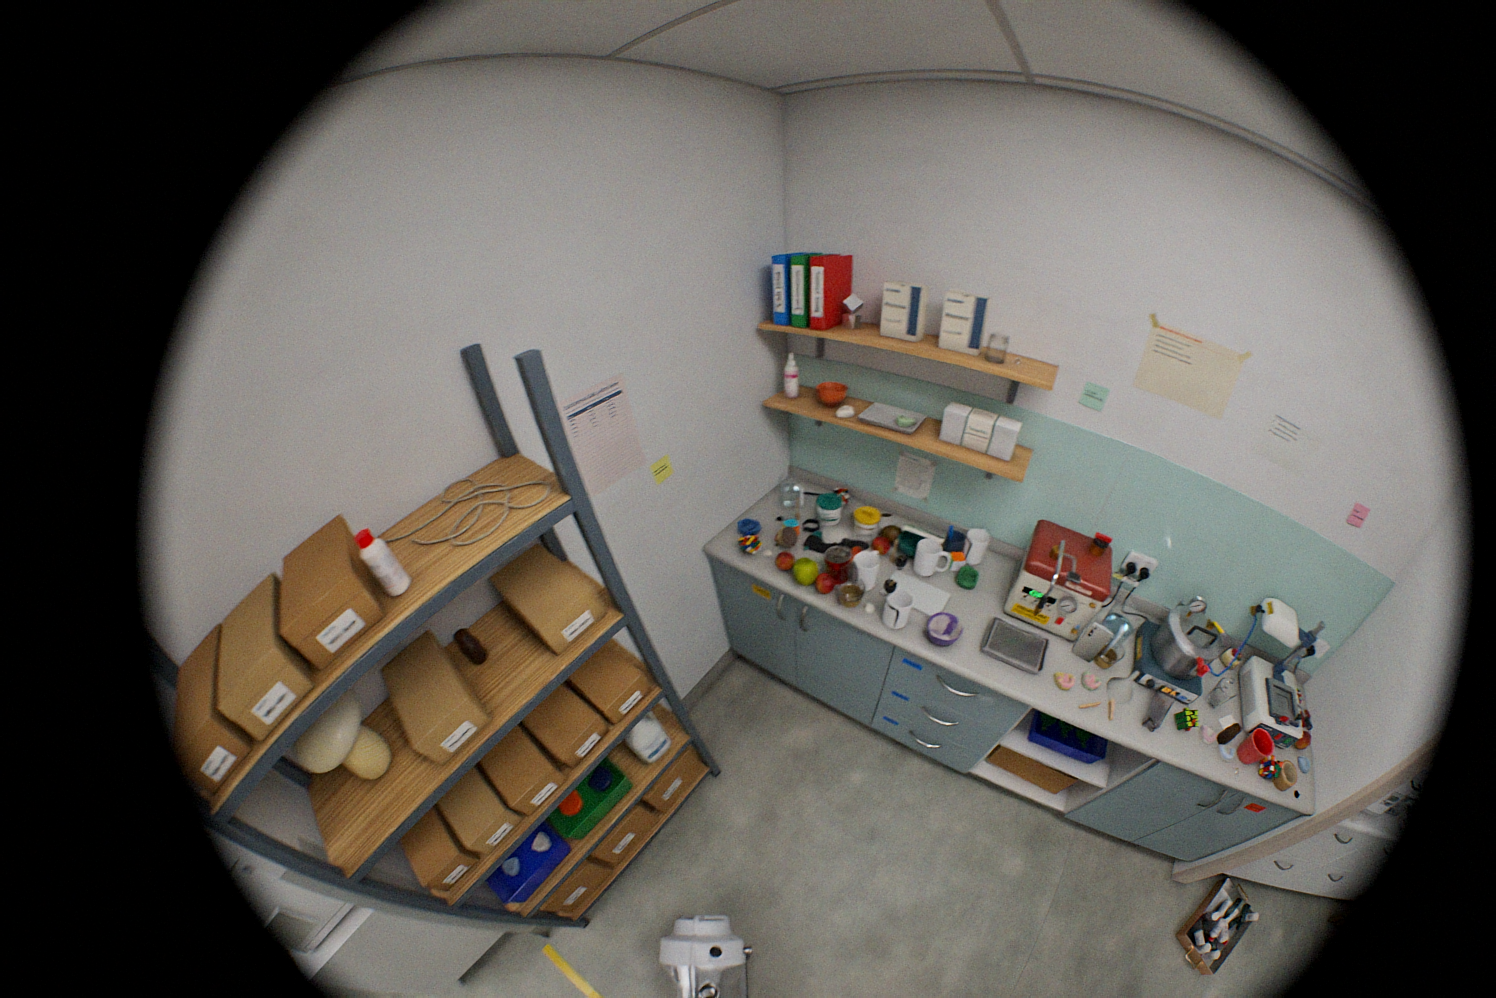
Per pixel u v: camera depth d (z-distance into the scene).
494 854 0.739
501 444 0.780
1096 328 0.967
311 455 0.453
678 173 0.860
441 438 0.689
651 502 1.316
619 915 1.246
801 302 1.226
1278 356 0.662
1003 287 1.052
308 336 0.373
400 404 0.586
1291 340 0.612
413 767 0.582
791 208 1.224
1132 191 0.681
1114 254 0.816
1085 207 0.782
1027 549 1.357
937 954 1.145
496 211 0.569
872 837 1.547
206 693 0.199
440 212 0.478
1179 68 0.274
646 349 1.064
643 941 1.175
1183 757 0.902
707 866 1.446
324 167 0.236
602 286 0.866
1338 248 0.367
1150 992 0.777
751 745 1.880
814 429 1.772
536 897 0.917
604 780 1.234
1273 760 0.750
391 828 0.475
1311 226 0.397
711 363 1.298
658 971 1.085
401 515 0.659
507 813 0.772
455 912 0.612
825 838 1.550
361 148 0.273
